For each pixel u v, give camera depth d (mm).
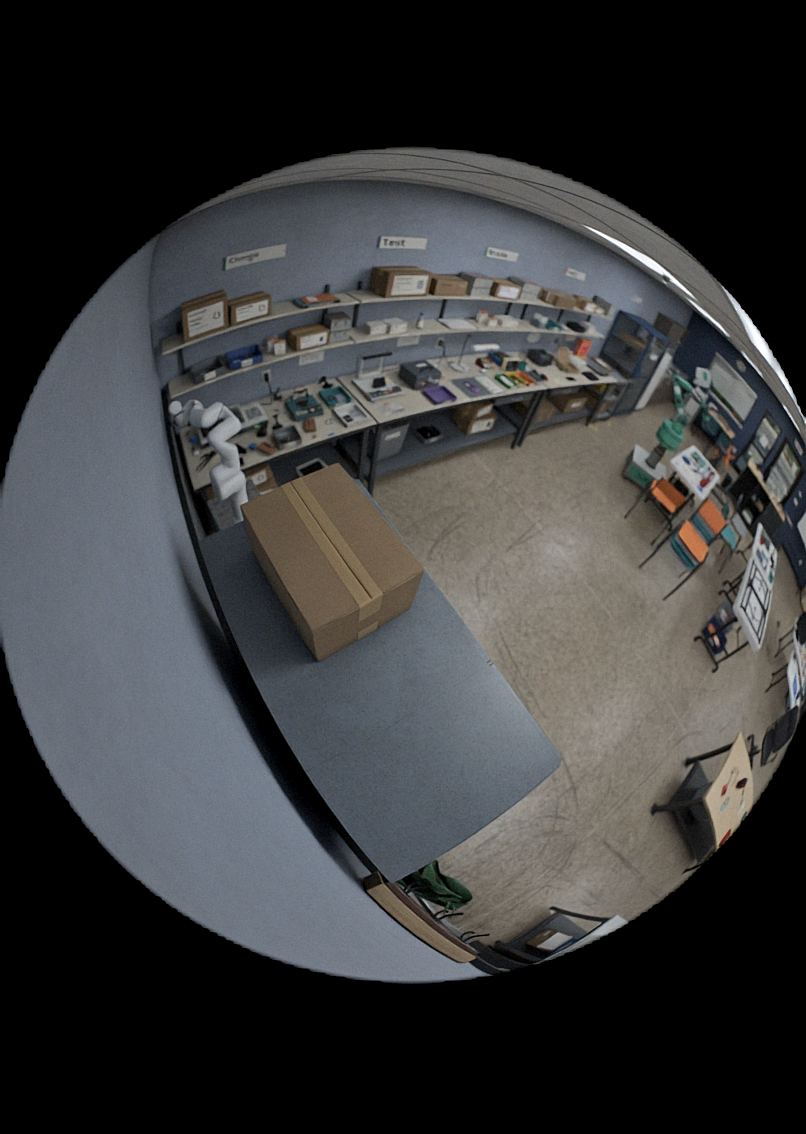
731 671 3047
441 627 853
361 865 867
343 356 2682
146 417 926
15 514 96
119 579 318
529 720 780
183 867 122
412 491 3475
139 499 565
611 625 3092
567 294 3001
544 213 1524
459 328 2729
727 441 4817
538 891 1776
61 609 154
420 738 717
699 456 3886
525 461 4005
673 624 3229
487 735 739
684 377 5641
